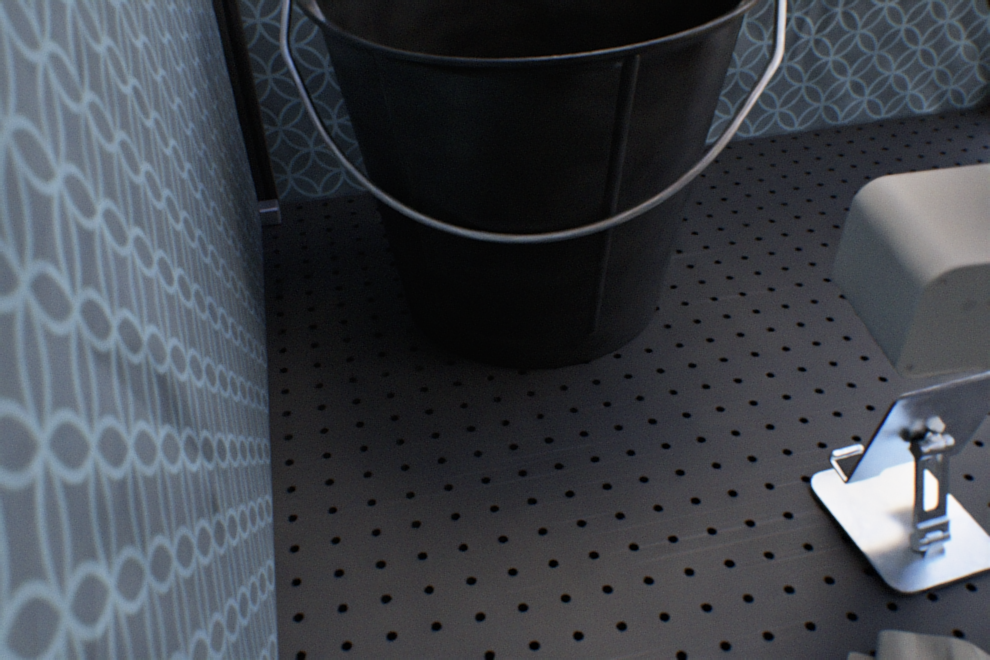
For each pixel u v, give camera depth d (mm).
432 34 739
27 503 181
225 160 653
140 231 330
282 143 864
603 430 630
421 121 546
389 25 708
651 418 638
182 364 366
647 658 490
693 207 868
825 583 524
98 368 247
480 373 683
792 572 531
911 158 930
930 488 571
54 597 187
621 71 511
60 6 270
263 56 812
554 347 668
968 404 502
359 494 591
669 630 504
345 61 564
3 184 198
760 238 821
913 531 545
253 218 798
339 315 749
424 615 517
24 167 214
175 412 337
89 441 229
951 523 549
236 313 565
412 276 675
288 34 618
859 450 549
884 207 398
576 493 585
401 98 542
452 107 528
